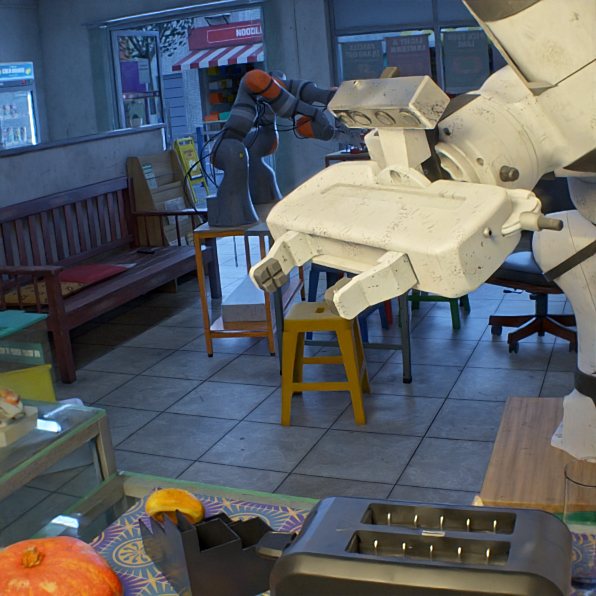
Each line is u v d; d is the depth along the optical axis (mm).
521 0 469
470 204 465
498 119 530
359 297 465
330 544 702
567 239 1137
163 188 5798
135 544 1044
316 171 7463
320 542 706
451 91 6914
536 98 522
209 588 880
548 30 471
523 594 614
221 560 881
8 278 4511
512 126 531
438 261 439
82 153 5112
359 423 3272
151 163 5751
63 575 810
